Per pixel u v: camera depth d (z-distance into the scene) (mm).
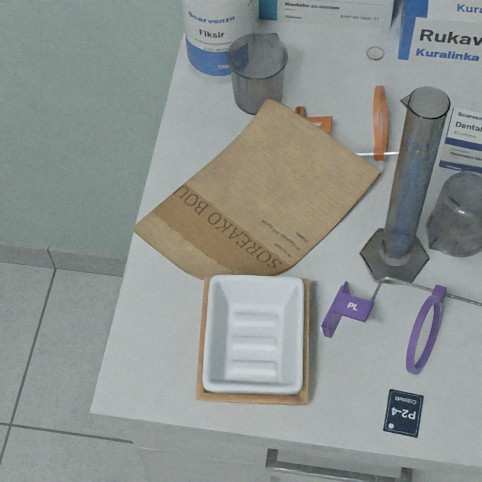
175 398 858
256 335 861
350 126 1004
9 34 1343
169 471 1092
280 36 1072
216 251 928
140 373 871
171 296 910
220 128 1009
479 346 872
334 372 864
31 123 1529
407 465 841
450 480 954
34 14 1297
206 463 1040
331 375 863
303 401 813
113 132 1515
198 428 843
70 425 1790
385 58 1049
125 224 1771
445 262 917
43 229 1840
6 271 1965
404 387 855
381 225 941
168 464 1067
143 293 913
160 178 980
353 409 846
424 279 909
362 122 1006
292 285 861
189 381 865
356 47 1059
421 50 1029
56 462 1755
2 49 1375
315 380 861
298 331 832
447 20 984
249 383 818
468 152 939
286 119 978
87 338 1880
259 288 865
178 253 927
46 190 1707
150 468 1094
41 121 1519
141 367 874
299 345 825
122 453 1759
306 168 957
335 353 874
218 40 978
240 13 957
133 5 1251
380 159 942
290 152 967
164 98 1416
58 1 1267
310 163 957
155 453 1037
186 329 892
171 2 1235
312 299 903
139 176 1617
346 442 831
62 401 1815
